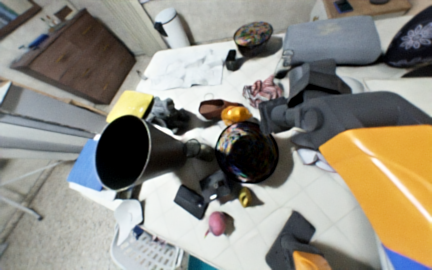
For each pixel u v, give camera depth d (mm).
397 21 568
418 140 87
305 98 174
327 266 214
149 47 1982
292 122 219
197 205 457
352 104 116
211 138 578
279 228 381
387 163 85
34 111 926
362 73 512
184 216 469
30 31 1392
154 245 889
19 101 894
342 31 529
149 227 492
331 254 331
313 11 972
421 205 71
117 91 2025
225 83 702
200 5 1397
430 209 68
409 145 86
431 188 72
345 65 548
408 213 74
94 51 1662
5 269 1204
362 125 102
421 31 370
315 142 148
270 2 1251
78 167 544
